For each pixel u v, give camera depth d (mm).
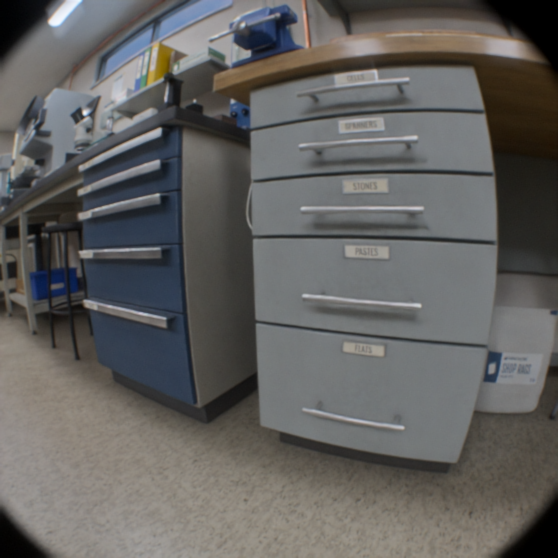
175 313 799
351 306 562
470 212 433
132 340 921
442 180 448
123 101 1414
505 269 953
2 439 603
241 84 574
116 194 865
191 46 1522
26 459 562
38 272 1817
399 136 433
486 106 538
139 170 748
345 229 546
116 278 916
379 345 544
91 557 334
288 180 584
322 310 591
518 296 960
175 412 945
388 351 538
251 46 517
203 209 820
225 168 881
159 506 531
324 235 589
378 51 421
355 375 576
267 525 500
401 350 526
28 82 2192
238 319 986
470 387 467
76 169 986
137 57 1778
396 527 453
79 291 2055
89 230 974
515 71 336
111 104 1963
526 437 606
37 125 1551
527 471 477
